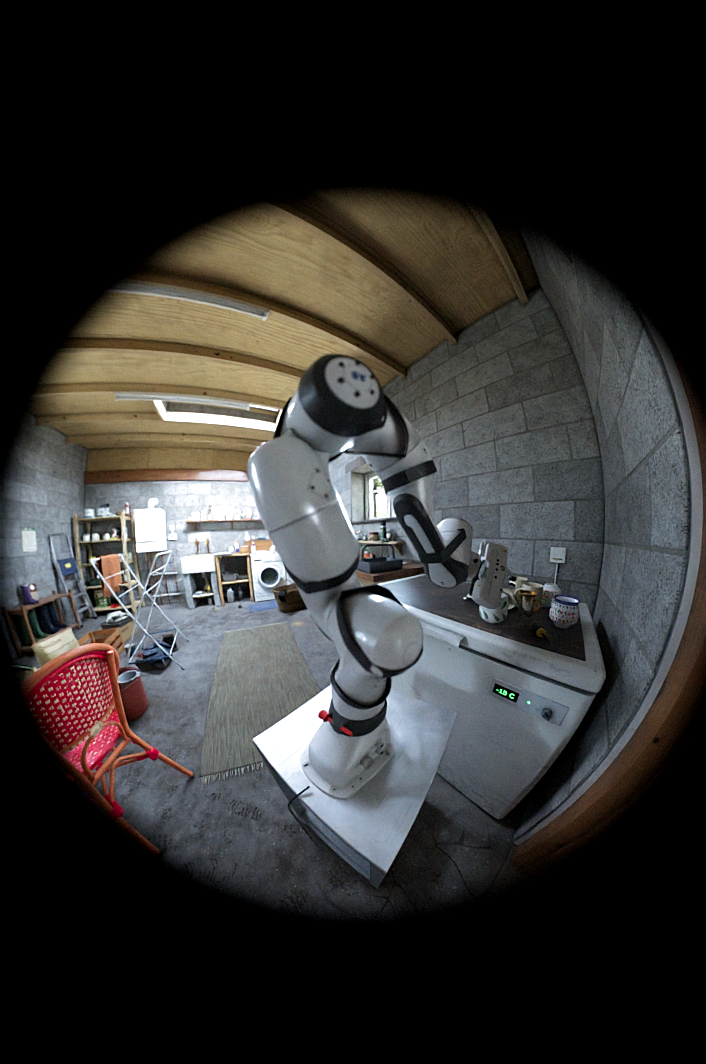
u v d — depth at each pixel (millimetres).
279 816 378
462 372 1046
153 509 2086
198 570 2473
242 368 1255
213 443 2568
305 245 362
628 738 125
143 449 1983
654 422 129
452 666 546
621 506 365
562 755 334
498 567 479
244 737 726
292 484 189
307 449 205
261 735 323
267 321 838
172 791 325
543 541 846
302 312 820
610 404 298
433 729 355
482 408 1007
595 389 379
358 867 198
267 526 212
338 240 331
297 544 208
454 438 1231
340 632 248
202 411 1765
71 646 536
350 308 825
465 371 1025
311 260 455
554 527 789
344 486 2636
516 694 365
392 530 1817
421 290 658
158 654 1056
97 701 234
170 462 2327
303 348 1173
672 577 127
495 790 346
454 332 966
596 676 220
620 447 310
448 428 1255
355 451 269
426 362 1271
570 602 393
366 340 1136
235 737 711
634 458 238
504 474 988
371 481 2574
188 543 2703
